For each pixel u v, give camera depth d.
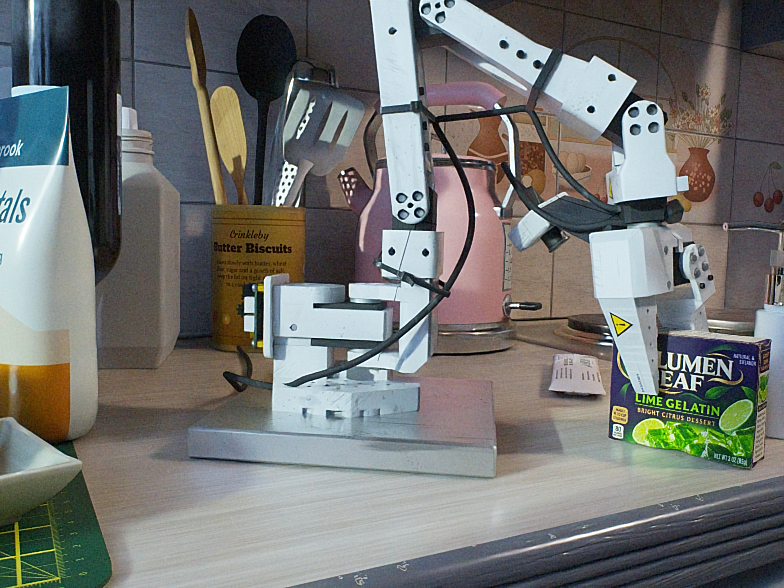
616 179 0.422
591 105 0.405
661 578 0.337
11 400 0.392
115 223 0.551
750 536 0.368
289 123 0.796
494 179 0.800
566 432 0.470
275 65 0.827
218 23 0.822
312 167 0.801
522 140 1.041
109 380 0.590
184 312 0.833
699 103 1.211
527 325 0.972
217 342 0.751
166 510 0.324
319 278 0.910
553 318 1.110
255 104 0.851
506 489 0.362
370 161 0.853
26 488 0.289
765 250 1.331
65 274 0.394
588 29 1.082
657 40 1.152
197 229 0.831
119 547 0.286
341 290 0.458
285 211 0.737
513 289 1.059
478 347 0.754
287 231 0.741
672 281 0.416
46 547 0.279
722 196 1.260
